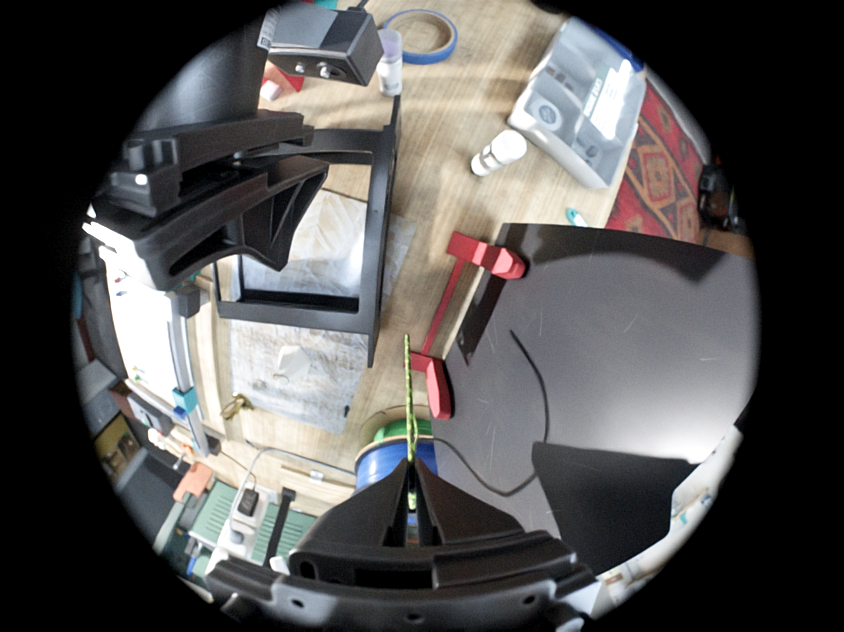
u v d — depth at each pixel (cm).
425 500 6.1
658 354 6.4
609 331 9.4
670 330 6.1
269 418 37.4
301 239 25.4
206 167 5.2
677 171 76.4
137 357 28.6
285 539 52.3
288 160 8.6
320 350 31.7
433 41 15.7
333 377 33.7
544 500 9.4
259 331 29.9
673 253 6.1
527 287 17.9
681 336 5.5
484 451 16.7
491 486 14.1
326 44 6.0
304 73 8.9
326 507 51.5
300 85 17.0
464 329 28.9
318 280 27.7
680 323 5.6
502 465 14.0
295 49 6.0
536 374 14.1
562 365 12.1
